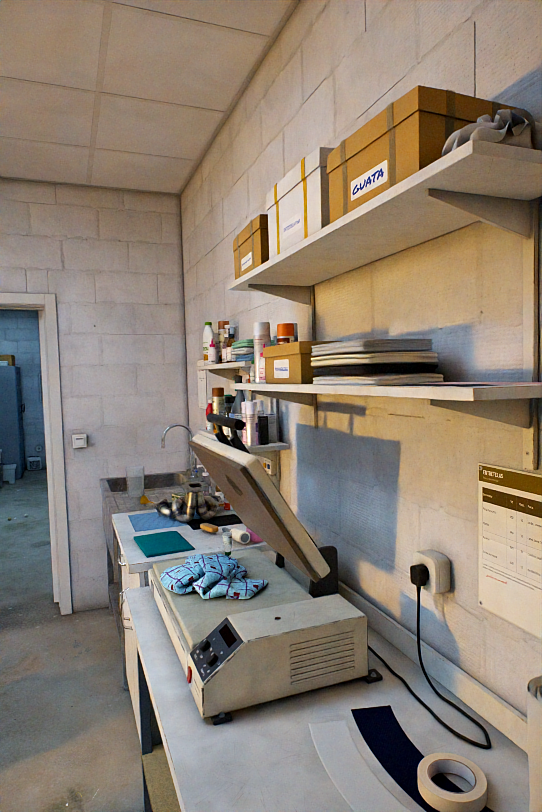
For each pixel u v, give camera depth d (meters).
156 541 2.090
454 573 1.207
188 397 3.759
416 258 1.279
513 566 1.036
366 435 1.535
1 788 2.043
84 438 3.507
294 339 1.726
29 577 4.237
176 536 2.159
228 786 0.949
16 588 4.018
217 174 2.819
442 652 1.259
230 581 1.579
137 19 1.877
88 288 3.509
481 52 1.056
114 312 3.576
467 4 1.084
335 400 1.700
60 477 3.492
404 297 1.332
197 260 3.318
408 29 1.266
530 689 0.697
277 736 1.077
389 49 1.341
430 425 1.260
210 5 1.816
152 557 1.934
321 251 1.297
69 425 3.508
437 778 0.954
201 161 3.107
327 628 1.214
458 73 1.118
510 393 0.777
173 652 1.418
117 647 3.094
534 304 0.952
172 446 3.761
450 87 1.142
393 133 0.931
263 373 1.694
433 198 0.875
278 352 1.499
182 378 3.764
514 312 1.010
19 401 8.862
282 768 0.989
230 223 2.648
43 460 9.552
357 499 1.600
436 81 1.183
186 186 3.498
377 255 1.358
